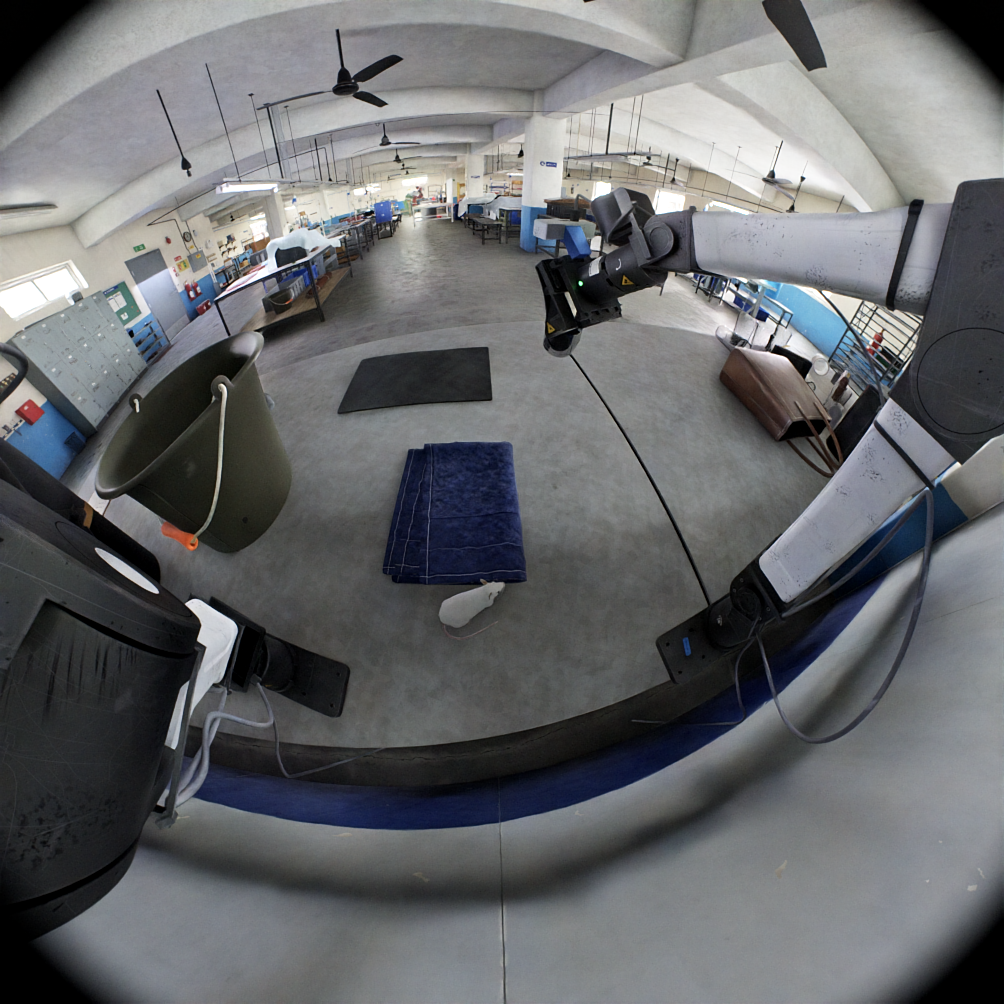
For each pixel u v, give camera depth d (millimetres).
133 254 1989
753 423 587
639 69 801
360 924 112
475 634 342
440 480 444
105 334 1816
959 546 302
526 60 1136
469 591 348
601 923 107
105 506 400
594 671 319
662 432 540
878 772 100
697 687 943
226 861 149
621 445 514
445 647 334
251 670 225
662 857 180
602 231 255
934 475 66
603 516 435
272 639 279
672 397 607
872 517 117
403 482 451
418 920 130
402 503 430
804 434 566
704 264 175
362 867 229
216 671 133
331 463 481
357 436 516
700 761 421
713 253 160
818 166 989
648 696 945
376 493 449
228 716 126
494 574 365
